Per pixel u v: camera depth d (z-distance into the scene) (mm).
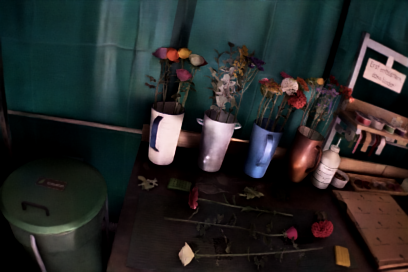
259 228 849
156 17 1154
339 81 1360
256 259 727
